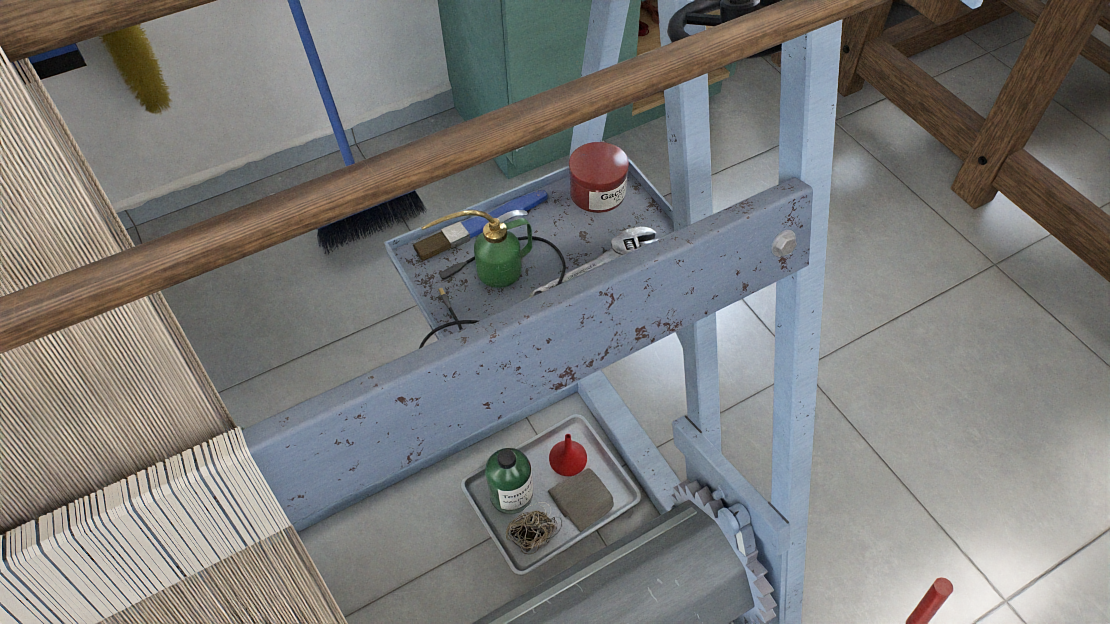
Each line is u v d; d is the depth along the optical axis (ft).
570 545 5.442
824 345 6.427
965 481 5.781
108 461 2.216
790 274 2.925
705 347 4.133
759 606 4.352
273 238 1.449
